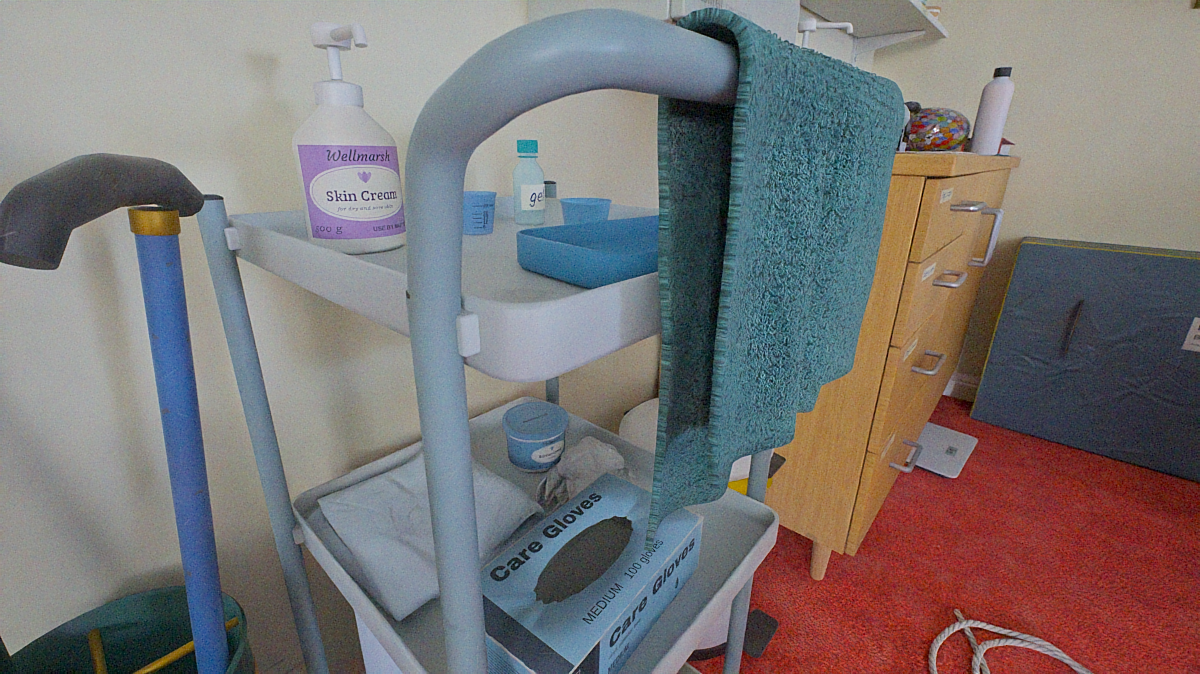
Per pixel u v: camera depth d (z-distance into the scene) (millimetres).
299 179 421
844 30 1572
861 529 946
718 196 246
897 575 1086
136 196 277
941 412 1784
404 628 440
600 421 1070
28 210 220
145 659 500
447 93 152
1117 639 948
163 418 342
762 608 1003
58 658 449
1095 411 1510
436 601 467
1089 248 1438
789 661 898
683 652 409
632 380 1126
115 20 418
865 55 1763
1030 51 1554
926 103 1756
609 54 138
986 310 1781
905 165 741
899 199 766
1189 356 1357
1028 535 1207
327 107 412
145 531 514
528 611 387
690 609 462
